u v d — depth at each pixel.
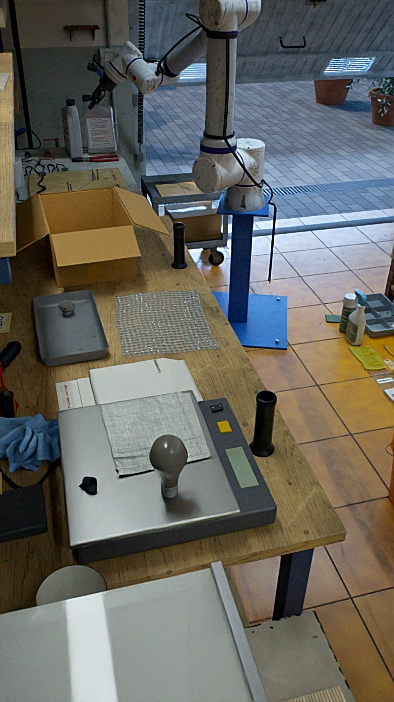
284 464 1.057
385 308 3.221
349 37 4.308
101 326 1.382
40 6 2.975
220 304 3.260
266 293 3.389
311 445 2.374
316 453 2.337
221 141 2.428
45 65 3.128
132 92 3.315
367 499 2.146
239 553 0.903
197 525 0.890
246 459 0.997
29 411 1.171
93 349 1.345
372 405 2.580
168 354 1.334
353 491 2.177
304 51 4.377
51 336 1.387
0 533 0.905
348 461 2.302
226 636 0.578
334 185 4.886
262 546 0.914
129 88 3.296
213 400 1.124
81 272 1.580
